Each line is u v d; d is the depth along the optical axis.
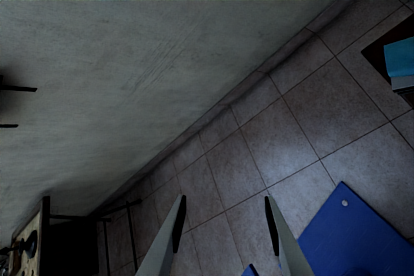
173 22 0.834
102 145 1.324
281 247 0.119
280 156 1.175
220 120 1.484
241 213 1.259
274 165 1.187
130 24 0.780
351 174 0.959
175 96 1.197
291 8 0.989
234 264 1.229
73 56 0.800
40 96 0.887
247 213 1.235
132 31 0.804
